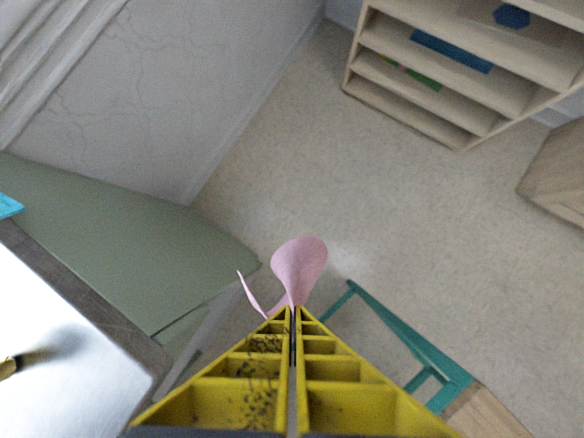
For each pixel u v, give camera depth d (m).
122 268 0.317
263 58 0.978
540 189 0.887
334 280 1.019
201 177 1.085
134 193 0.714
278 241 1.065
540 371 0.906
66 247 0.285
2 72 0.379
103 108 0.545
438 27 0.647
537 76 0.606
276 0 0.845
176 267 0.422
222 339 1.023
